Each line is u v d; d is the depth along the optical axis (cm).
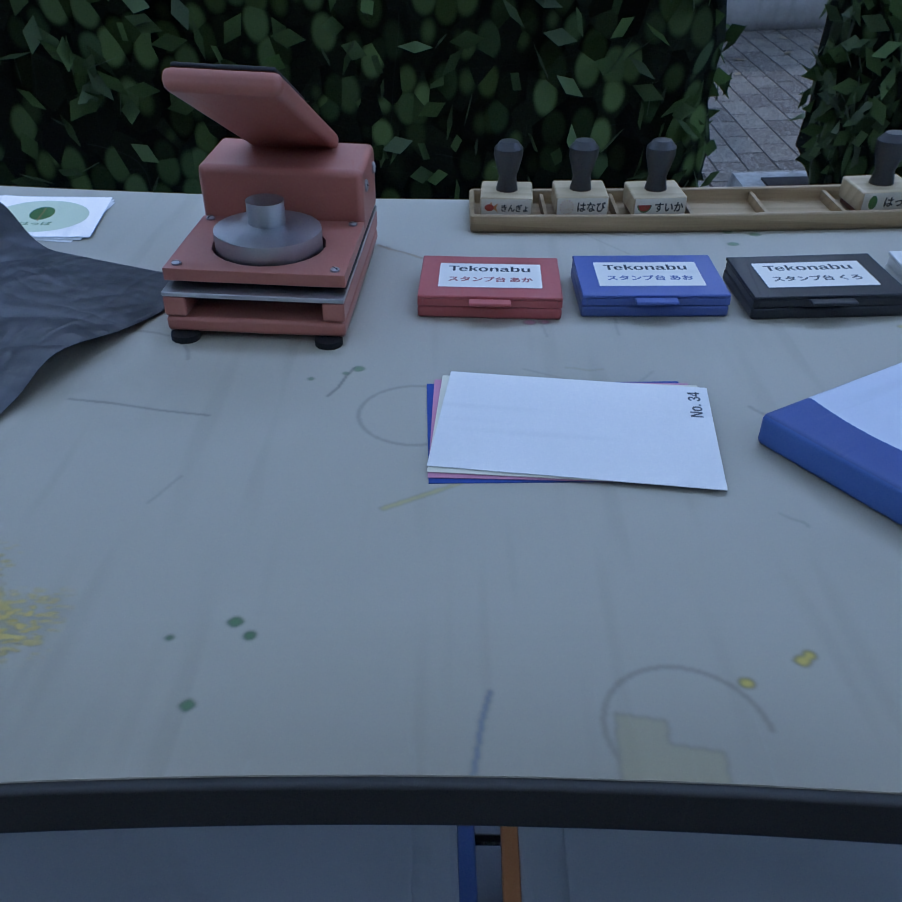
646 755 32.8
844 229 74.7
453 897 72.0
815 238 73.2
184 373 55.0
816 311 61.3
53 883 72.8
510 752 32.7
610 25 112.5
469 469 46.6
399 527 43.1
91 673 35.7
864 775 32.4
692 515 44.1
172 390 53.4
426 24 111.7
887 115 124.1
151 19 111.8
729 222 74.2
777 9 502.0
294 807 32.3
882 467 44.3
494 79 114.0
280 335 59.3
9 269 65.0
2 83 116.4
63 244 71.0
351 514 43.9
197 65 50.3
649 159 74.2
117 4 110.6
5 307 59.7
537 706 34.4
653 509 44.4
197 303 59.8
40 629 37.7
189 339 58.0
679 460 47.4
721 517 44.0
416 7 110.8
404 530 42.9
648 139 119.2
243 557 41.2
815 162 143.4
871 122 127.5
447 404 51.8
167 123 117.8
